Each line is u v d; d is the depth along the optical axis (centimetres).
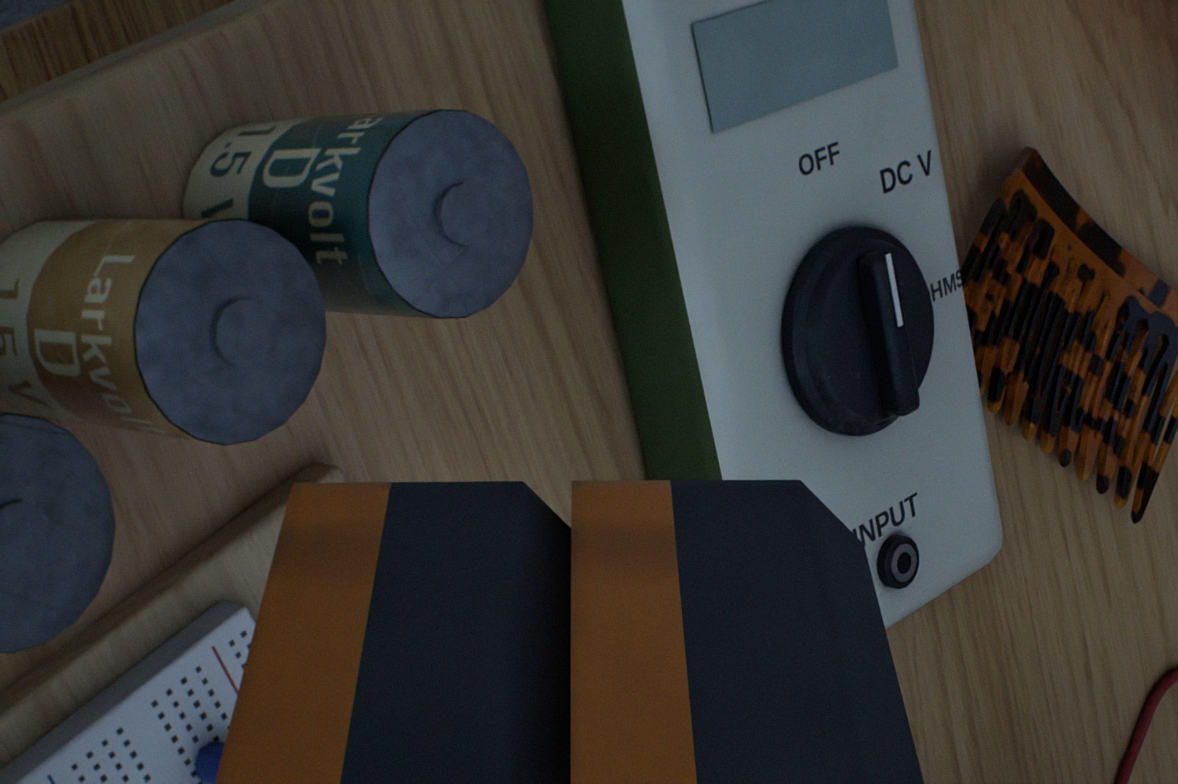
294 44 37.3
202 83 36.0
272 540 37.3
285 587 5.7
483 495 6.2
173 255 29.7
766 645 5.5
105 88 34.7
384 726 5.1
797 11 42.4
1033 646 56.4
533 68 41.4
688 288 41.6
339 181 32.7
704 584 5.8
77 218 34.6
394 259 32.5
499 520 6.1
